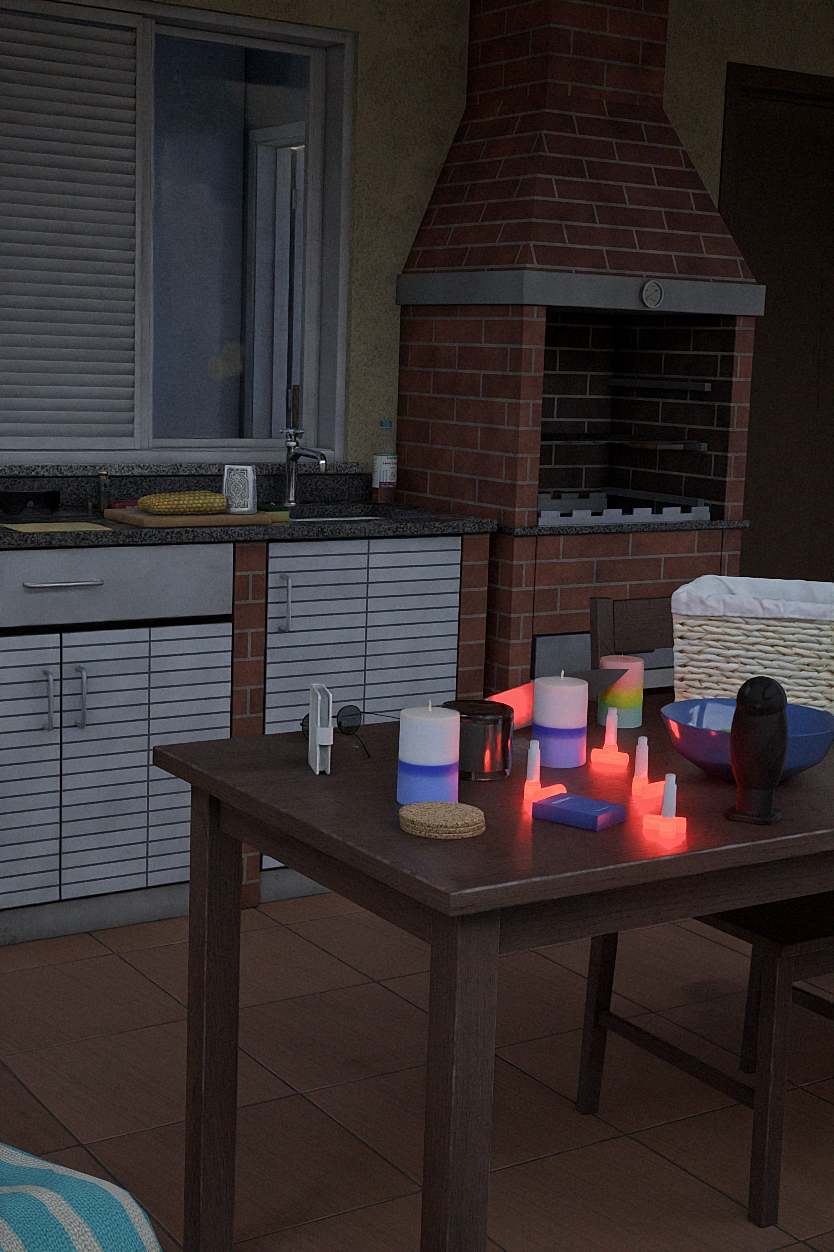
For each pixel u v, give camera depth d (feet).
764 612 8.405
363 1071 10.470
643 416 16.163
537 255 13.915
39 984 11.706
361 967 12.218
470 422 14.555
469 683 14.224
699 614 8.511
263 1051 10.717
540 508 16.127
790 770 7.460
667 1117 9.987
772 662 8.463
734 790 7.463
